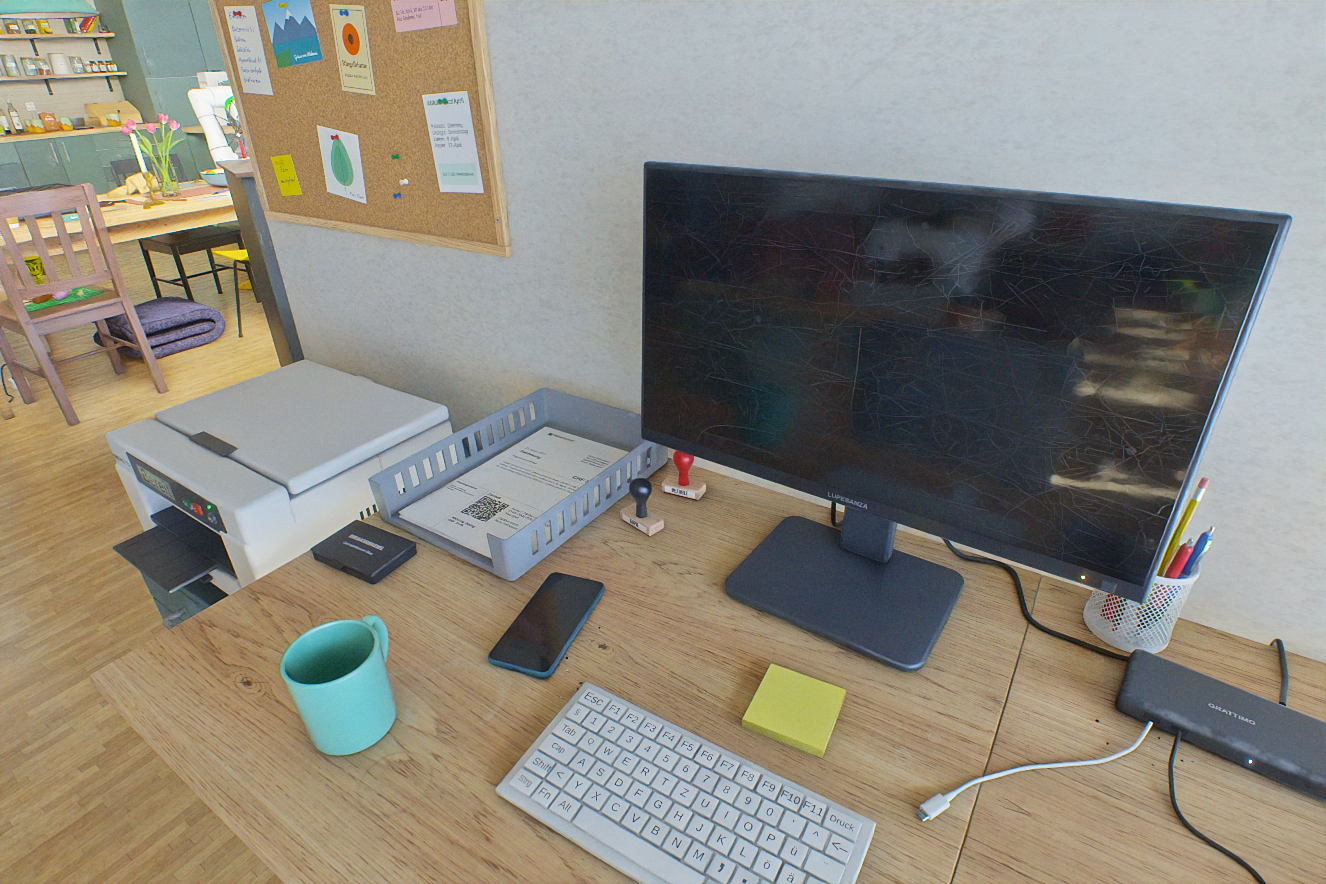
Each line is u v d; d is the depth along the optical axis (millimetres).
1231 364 493
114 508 2323
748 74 813
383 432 1026
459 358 1341
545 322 1171
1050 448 586
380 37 1097
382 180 1236
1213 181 619
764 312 701
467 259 1213
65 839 1303
